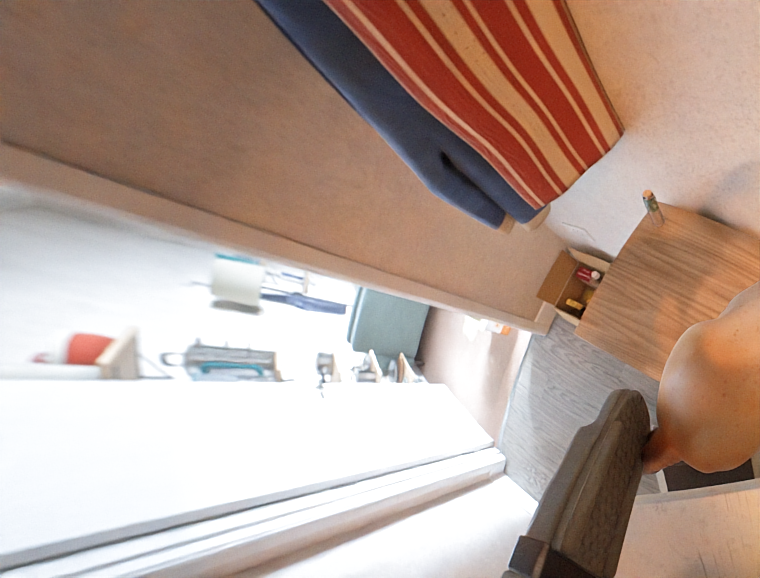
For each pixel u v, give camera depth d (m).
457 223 0.409
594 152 0.225
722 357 0.077
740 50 0.091
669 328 0.407
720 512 0.391
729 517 0.392
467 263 0.548
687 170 0.310
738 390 0.076
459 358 1.213
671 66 0.118
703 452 0.087
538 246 0.866
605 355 1.236
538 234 0.823
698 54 0.101
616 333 0.406
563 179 0.226
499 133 0.099
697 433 0.084
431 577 0.355
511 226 0.439
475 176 0.231
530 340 1.223
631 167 0.334
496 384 1.225
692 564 0.393
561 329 1.228
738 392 0.076
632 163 0.322
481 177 0.245
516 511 1.071
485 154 0.110
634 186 0.396
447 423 0.967
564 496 0.058
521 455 1.237
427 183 0.141
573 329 1.230
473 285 0.629
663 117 0.204
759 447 0.087
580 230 0.743
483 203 0.305
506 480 1.203
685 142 0.247
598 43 0.077
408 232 0.245
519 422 1.233
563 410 1.238
